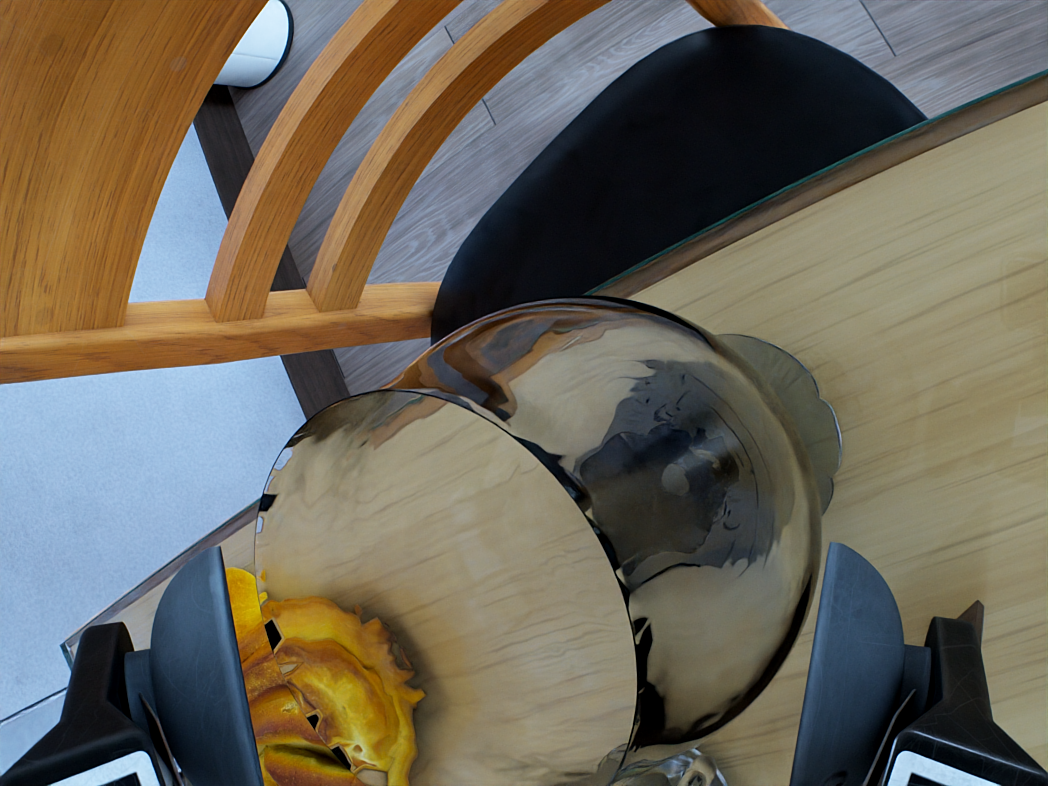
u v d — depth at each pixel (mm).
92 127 310
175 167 1093
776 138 443
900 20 733
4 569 757
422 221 1112
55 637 788
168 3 275
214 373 1071
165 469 969
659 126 476
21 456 805
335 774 302
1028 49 674
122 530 896
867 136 420
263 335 498
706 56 449
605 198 508
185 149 1117
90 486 874
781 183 450
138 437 947
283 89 1160
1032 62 678
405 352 1192
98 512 875
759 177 455
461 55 426
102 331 406
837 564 106
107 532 878
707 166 468
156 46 294
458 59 427
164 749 96
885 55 757
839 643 99
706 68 451
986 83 713
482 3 959
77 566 834
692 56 454
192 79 324
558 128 973
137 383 963
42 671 764
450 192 1076
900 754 84
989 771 77
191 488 994
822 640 99
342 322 547
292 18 1108
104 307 399
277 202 435
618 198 503
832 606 101
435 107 450
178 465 986
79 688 88
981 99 168
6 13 225
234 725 96
